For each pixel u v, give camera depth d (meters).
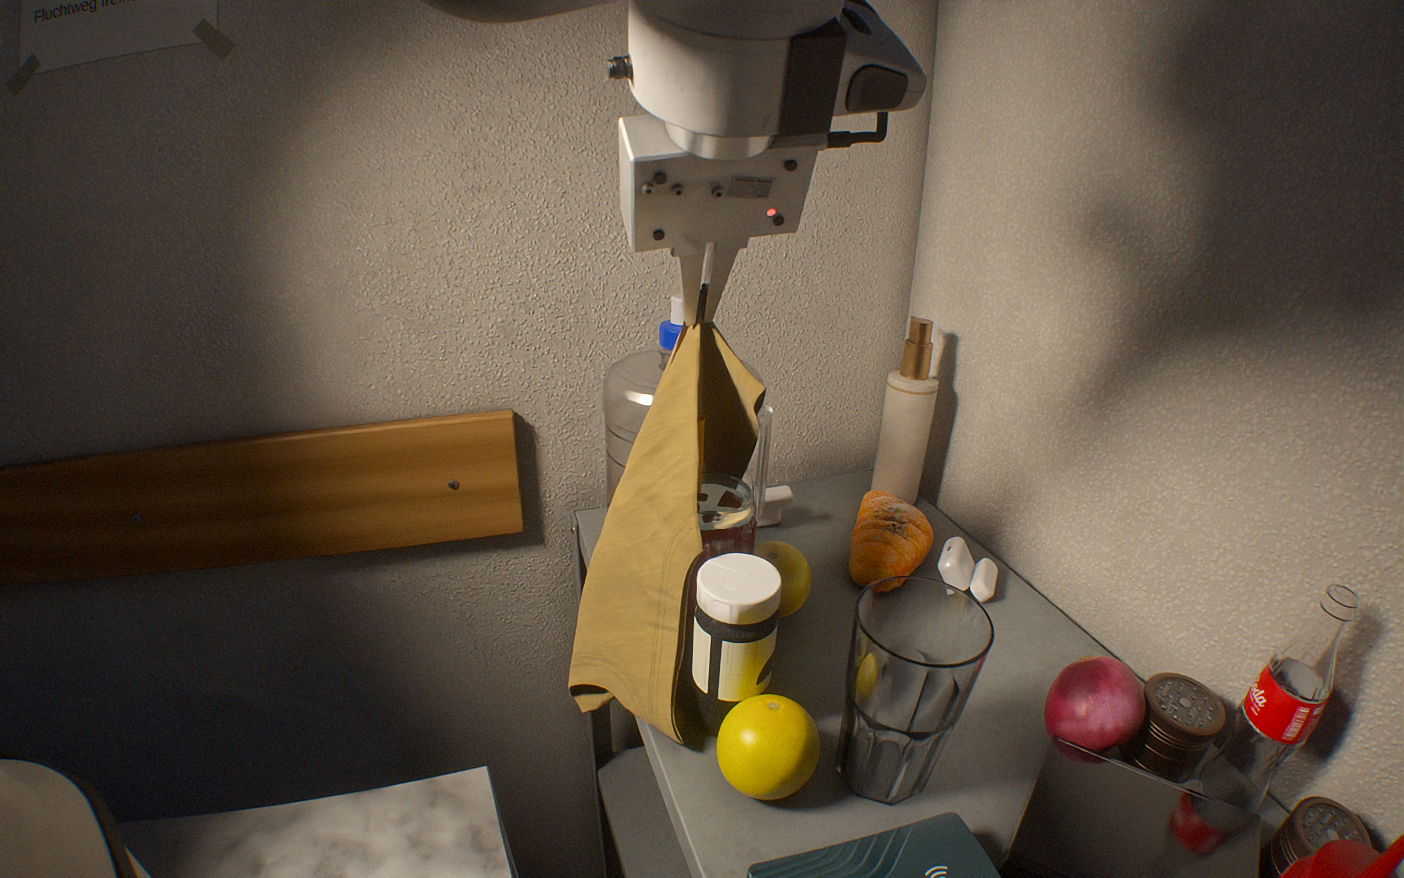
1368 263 0.277
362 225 0.538
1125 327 0.476
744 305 0.693
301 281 0.538
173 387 0.529
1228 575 0.399
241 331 0.535
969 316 0.661
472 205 0.565
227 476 0.563
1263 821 0.314
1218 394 0.400
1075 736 0.366
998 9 0.539
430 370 0.613
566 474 0.705
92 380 0.495
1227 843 0.278
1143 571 0.476
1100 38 0.440
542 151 0.565
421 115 0.518
